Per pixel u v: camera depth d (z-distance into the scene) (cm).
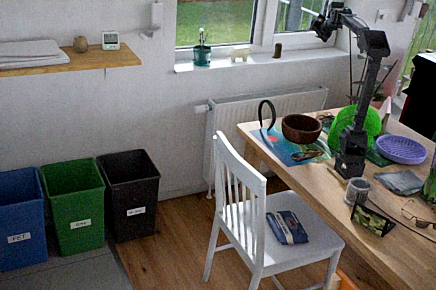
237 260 239.6
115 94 231.1
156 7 214.0
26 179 229.7
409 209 166.9
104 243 243.4
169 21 223.8
